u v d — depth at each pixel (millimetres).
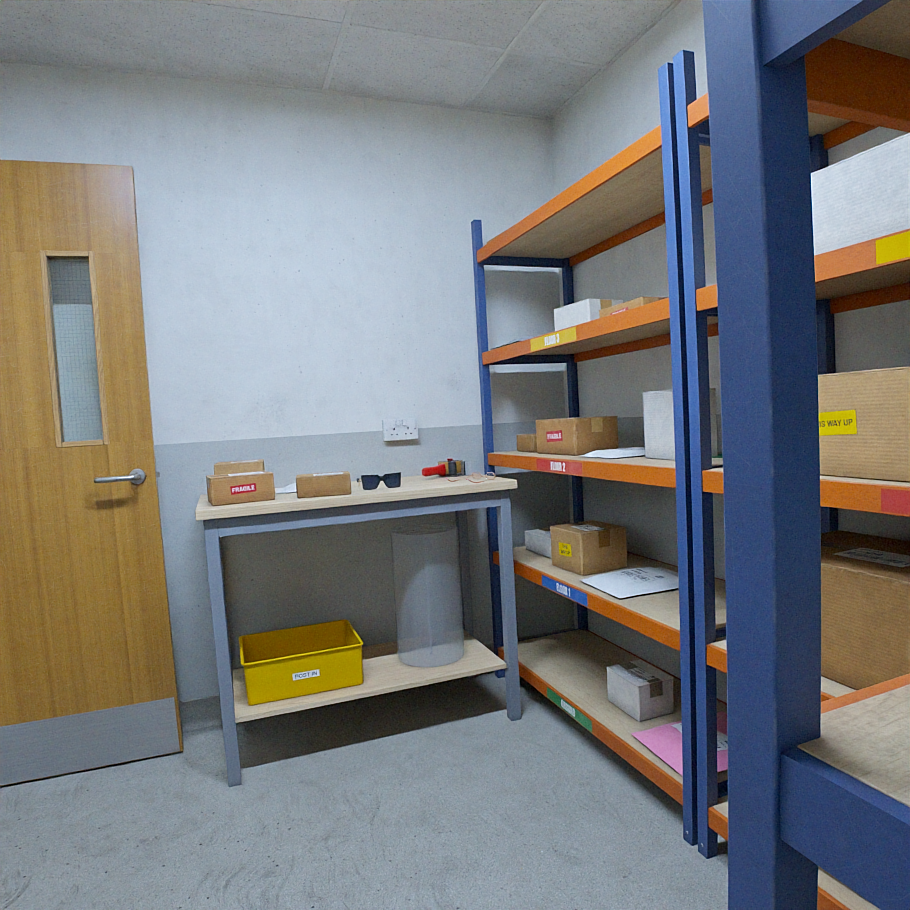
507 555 2275
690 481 1519
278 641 2372
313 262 2480
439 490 2152
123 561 2103
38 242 1974
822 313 1588
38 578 2015
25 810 1872
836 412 1182
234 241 2373
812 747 324
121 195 2052
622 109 2331
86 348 2214
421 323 2646
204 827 1767
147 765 2120
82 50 2061
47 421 2007
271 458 2456
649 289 2277
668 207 1489
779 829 326
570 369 2765
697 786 1544
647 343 2287
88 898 1493
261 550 2458
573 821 1713
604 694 2180
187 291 2323
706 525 1473
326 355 2514
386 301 2590
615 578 2020
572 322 2187
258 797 1907
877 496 1061
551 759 2037
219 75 2287
